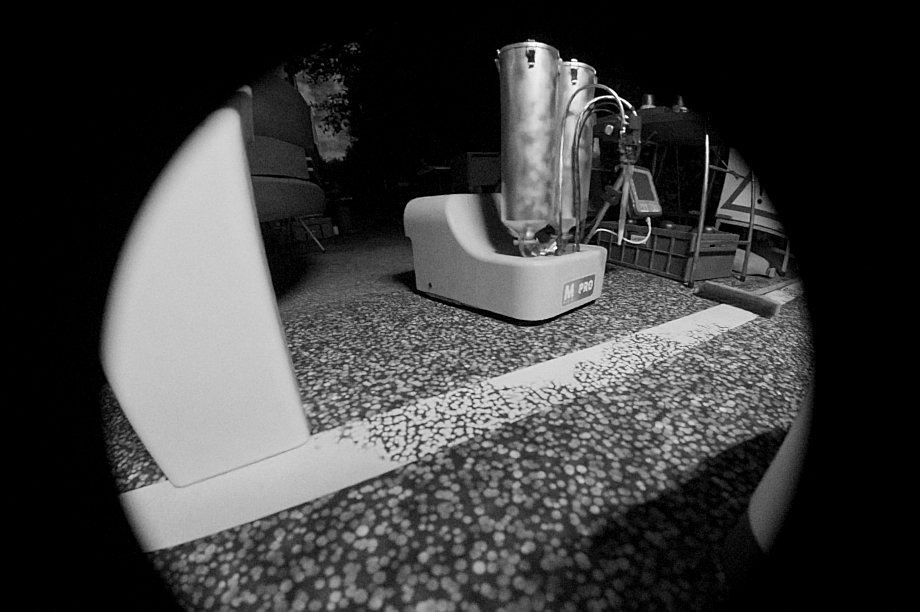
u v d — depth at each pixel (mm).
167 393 361
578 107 782
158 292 313
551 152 759
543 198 806
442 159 4898
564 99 778
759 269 1444
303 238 4305
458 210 996
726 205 1806
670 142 1557
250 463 466
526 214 823
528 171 770
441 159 4890
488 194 1089
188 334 349
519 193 803
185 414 384
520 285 856
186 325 344
